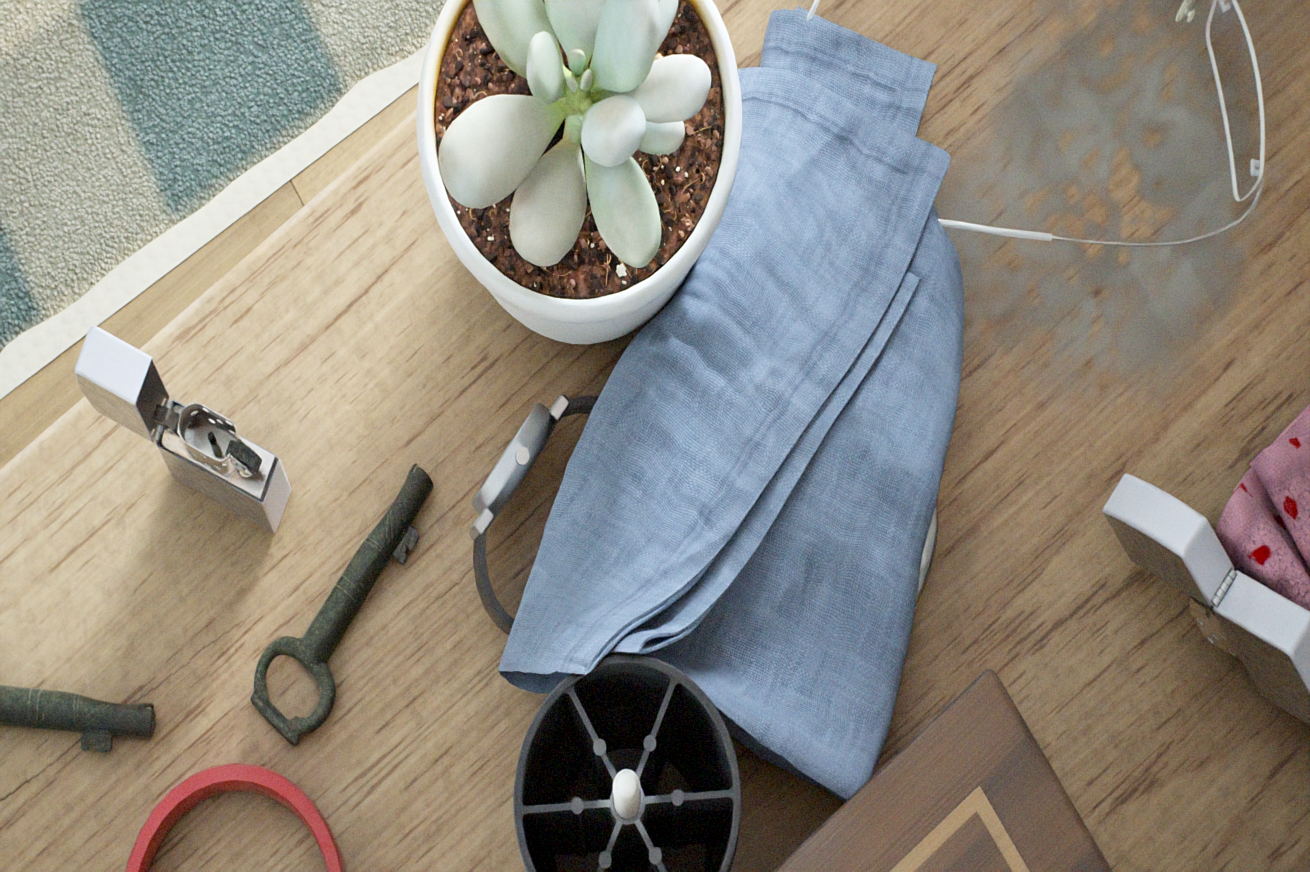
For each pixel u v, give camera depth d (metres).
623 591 1.003
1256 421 1.070
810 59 1.076
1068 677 1.055
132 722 1.046
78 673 1.058
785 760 1.004
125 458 1.071
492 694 1.055
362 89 1.996
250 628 1.060
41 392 1.964
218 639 1.059
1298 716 1.031
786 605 1.017
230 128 1.988
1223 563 1.022
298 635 1.059
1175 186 1.085
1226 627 1.025
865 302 1.039
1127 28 1.095
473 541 1.065
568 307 0.988
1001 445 1.069
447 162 0.958
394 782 1.050
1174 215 1.083
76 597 1.062
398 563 1.064
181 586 1.063
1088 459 1.068
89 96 1.992
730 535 1.008
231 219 1.982
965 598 1.060
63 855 1.047
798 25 1.080
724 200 0.995
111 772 1.052
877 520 1.016
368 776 1.051
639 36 0.940
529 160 0.969
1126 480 1.040
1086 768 1.049
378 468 1.069
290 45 1.998
